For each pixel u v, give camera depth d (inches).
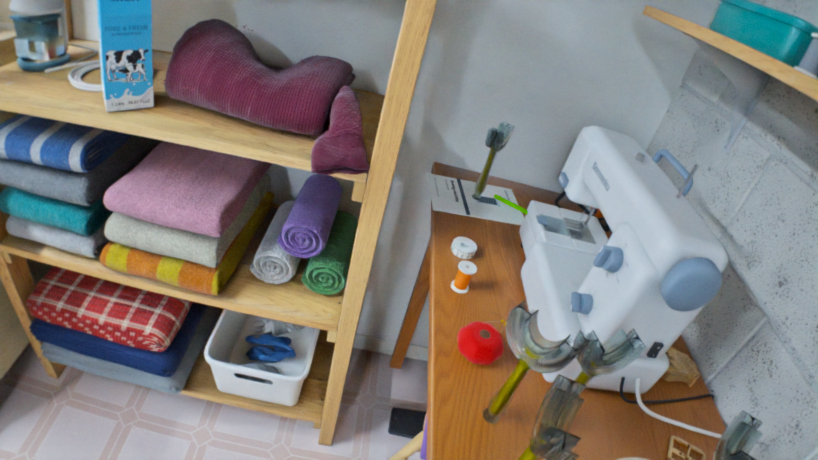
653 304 19.81
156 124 25.59
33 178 28.13
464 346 23.49
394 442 49.62
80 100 25.78
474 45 36.30
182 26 35.01
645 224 19.87
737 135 29.10
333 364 38.09
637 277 19.19
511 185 42.61
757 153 27.01
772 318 23.67
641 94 38.25
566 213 33.59
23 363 42.40
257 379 43.89
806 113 22.97
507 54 36.68
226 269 34.44
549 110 39.59
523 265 30.54
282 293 36.39
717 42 20.63
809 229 21.92
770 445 21.17
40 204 29.56
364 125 32.60
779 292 23.40
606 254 20.48
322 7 34.49
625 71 37.07
